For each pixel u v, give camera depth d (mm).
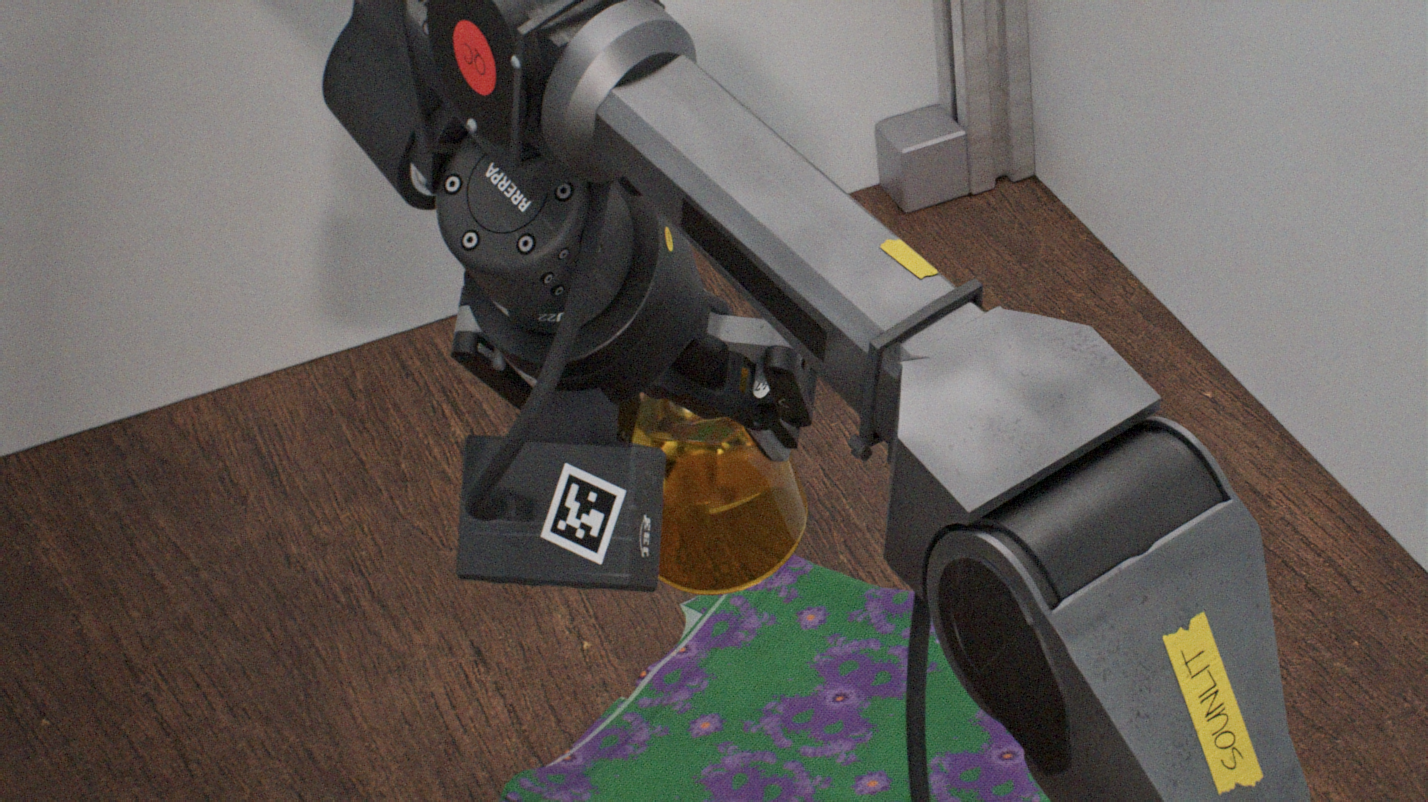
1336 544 2035
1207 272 2163
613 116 1365
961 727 1912
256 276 2191
